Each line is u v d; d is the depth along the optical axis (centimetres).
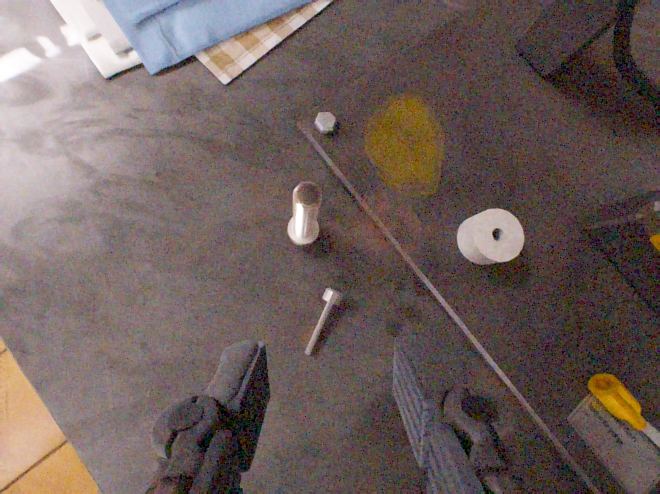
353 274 15.3
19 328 13.5
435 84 16.8
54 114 15.2
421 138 16.1
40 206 14.4
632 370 15.1
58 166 14.8
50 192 14.6
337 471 13.7
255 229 15.2
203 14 16.2
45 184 14.6
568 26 15.1
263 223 15.3
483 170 16.2
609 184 16.8
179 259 14.6
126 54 15.9
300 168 16.0
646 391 15.0
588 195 16.6
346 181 15.4
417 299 15.5
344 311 15.0
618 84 18.1
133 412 13.3
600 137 17.3
